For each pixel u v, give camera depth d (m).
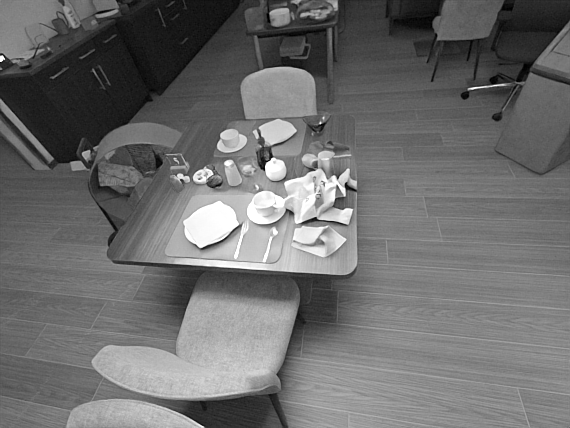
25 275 2.060
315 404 1.309
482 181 2.038
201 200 1.206
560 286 1.497
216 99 3.469
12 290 1.987
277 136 1.402
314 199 1.010
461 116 2.568
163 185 1.315
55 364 1.601
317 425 1.258
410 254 1.740
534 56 2.106
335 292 1.648
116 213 1.923
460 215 1.875
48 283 1.983
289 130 1.422
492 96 2.703
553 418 1.165
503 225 1.781
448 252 1.713
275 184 1.213
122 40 3.182
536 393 1.224
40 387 1.530
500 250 1.675
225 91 3.579
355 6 5.102
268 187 1.207
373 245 1.818
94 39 2.836
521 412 1.191
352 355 1.421
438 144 2.364
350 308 1.575
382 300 1.580
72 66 2.618
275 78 1.749
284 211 1.075
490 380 1.276
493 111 2.550
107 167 1.801
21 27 2.654
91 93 2.816
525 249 1.658
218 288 1.241
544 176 1.989
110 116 3.045
